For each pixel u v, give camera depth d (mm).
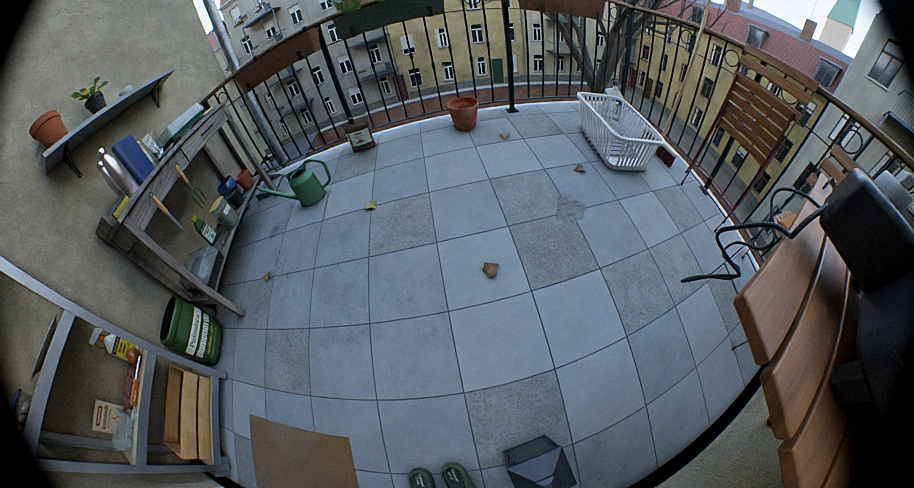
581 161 1219
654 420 417
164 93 498
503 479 433
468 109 1362
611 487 308
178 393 393
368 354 767
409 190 1241
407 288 916
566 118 1518
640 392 508
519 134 1429
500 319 796
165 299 552
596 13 840
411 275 949
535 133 1421
